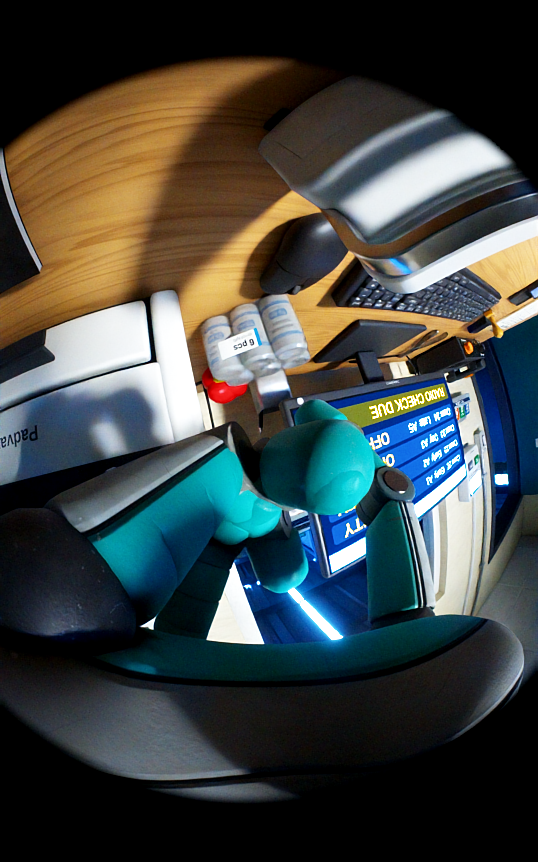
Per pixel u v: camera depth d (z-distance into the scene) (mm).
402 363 754
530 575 582
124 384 168
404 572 54
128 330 171
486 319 369
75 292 144
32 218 54
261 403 455
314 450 50
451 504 729
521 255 102
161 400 174
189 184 89
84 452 152
